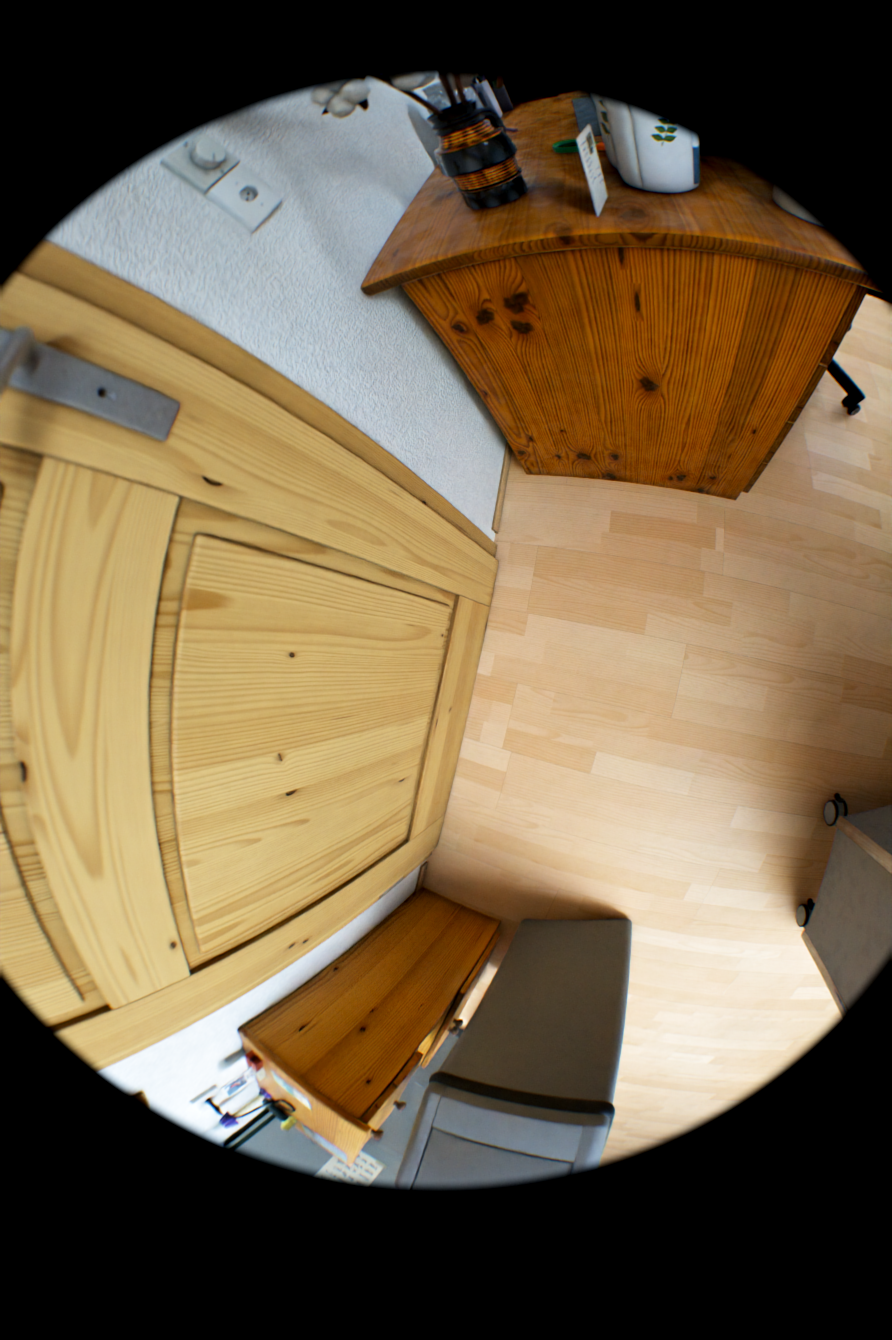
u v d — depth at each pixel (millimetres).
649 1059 540
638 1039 594
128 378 176
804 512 606
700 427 514
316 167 206
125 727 242
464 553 807
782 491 639
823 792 524
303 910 505
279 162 165
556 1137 159
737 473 598
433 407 634
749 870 597
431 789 894
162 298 178
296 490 382
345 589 498
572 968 592
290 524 387
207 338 233
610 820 816
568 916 823
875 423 428
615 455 744
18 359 70
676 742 762
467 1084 300
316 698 483
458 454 758
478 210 273
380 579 577
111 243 101
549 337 433
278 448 344
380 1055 387
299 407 366
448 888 1010
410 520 599
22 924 103
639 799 788
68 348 117
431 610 728
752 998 450
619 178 177
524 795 935
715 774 699
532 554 980
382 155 264
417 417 598
